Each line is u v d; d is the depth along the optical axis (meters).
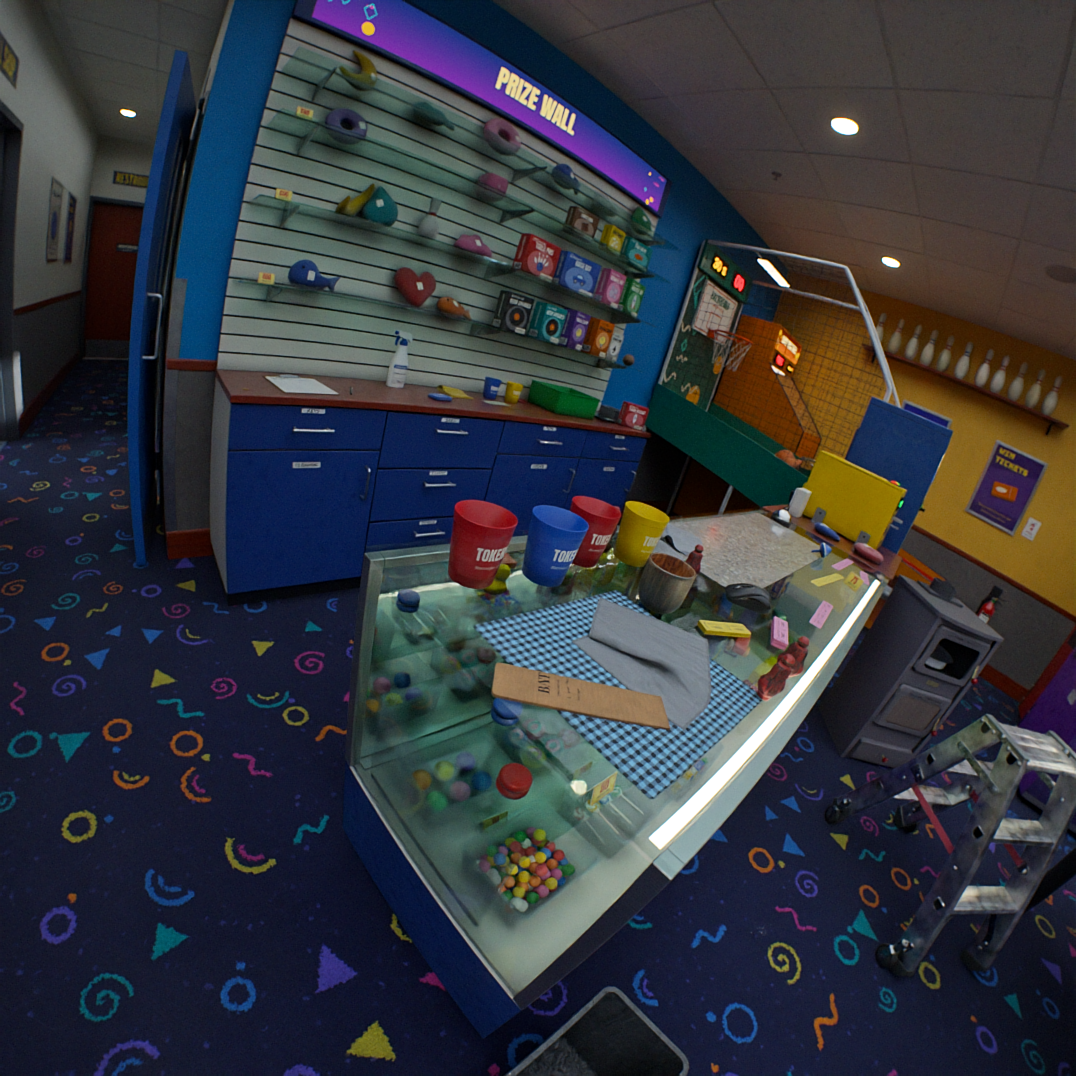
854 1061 0.710
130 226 4.335
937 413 3.403
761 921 1.104
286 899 0.895
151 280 1.412
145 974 0.617
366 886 0.998
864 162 1.819
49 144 2.069
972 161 1.356
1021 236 1.631
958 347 3.172
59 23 1.481
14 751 0.876
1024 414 2.830
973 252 2.056
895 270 2.950
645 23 1.416
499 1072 0.667
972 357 3.095
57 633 1.285
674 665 0.610
